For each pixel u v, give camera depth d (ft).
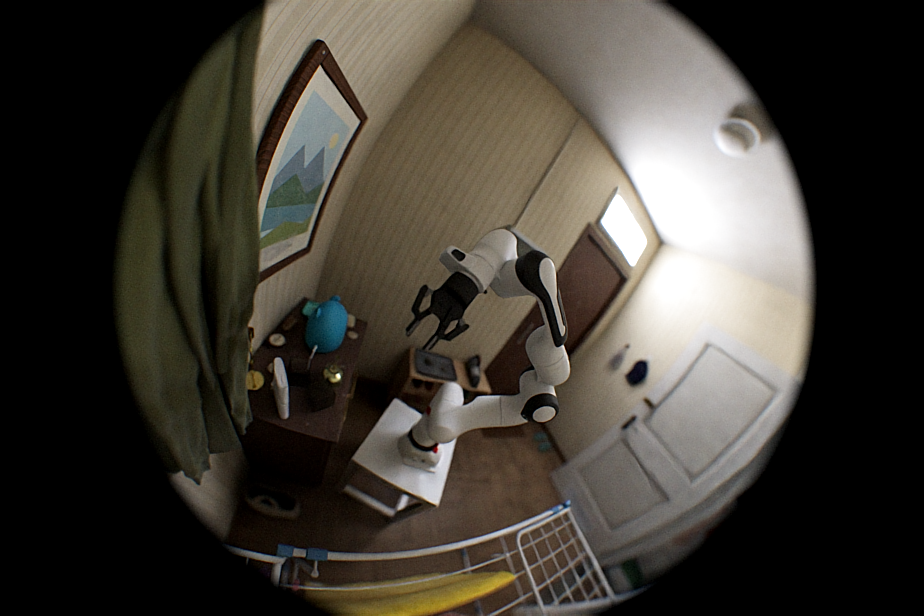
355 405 4.252
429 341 1.272
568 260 4.840
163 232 0.188
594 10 1.029
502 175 3.643
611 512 2.737
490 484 3.942
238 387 0.809
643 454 3.057
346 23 0.617
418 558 1.816
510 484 4.126
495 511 3.248
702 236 3.502
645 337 5.232
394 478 1.848
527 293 1.428
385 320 4.409
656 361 4.611
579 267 5.205
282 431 1.370
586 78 2.299
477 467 4.307
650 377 4.578
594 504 3.202
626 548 1.848
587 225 4.535
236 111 0.277
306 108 0.923
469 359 5.384
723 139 1.226
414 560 1.759
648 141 2.669
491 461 4.660
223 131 0.271
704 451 1.925
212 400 0.530
